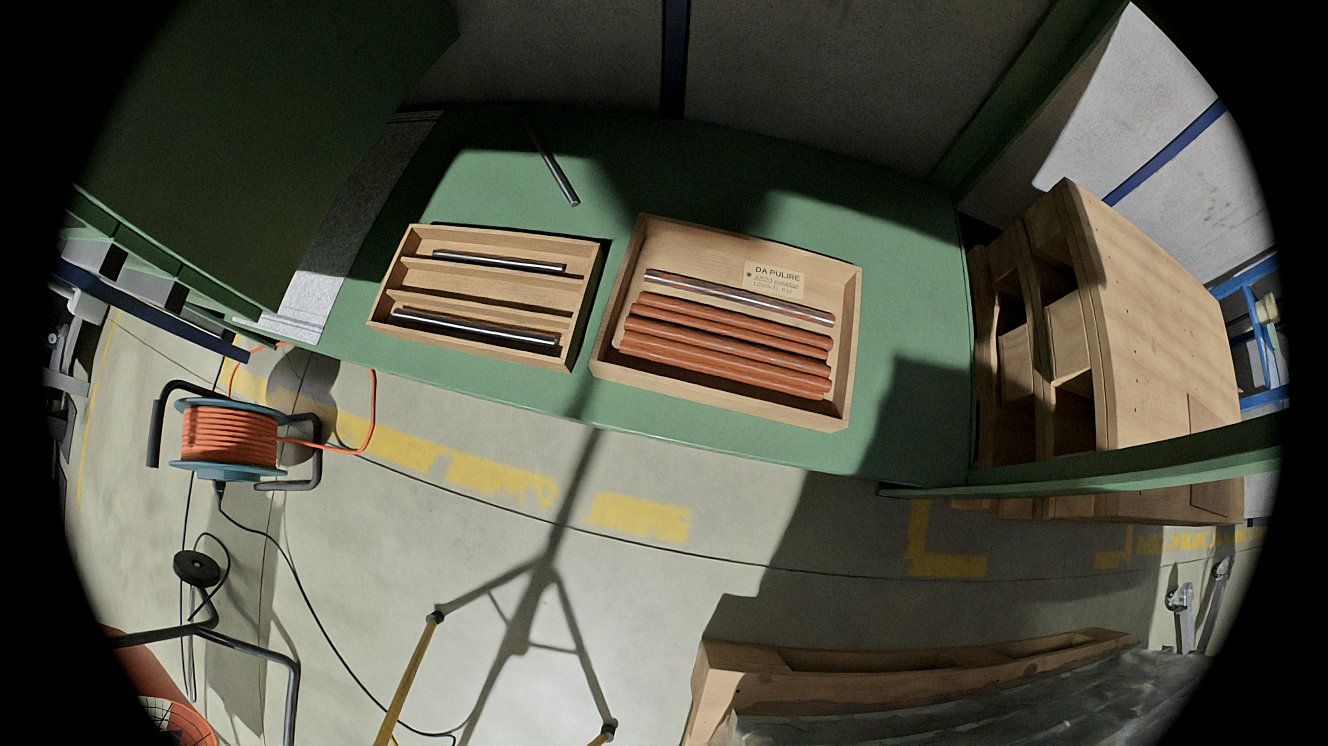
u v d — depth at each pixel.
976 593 0.674
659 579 0.694
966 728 0.357
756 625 0.670
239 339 0.807
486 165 0.708
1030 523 0.714
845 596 0.684
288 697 0.524
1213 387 0.369
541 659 0.641
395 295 0.588
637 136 0.729
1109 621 0.613
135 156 0.140
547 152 0.698
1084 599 0.644
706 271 0.632
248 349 0.799
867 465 0.562
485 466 0.744
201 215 0.248
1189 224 0.435
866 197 0.703
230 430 0.502
